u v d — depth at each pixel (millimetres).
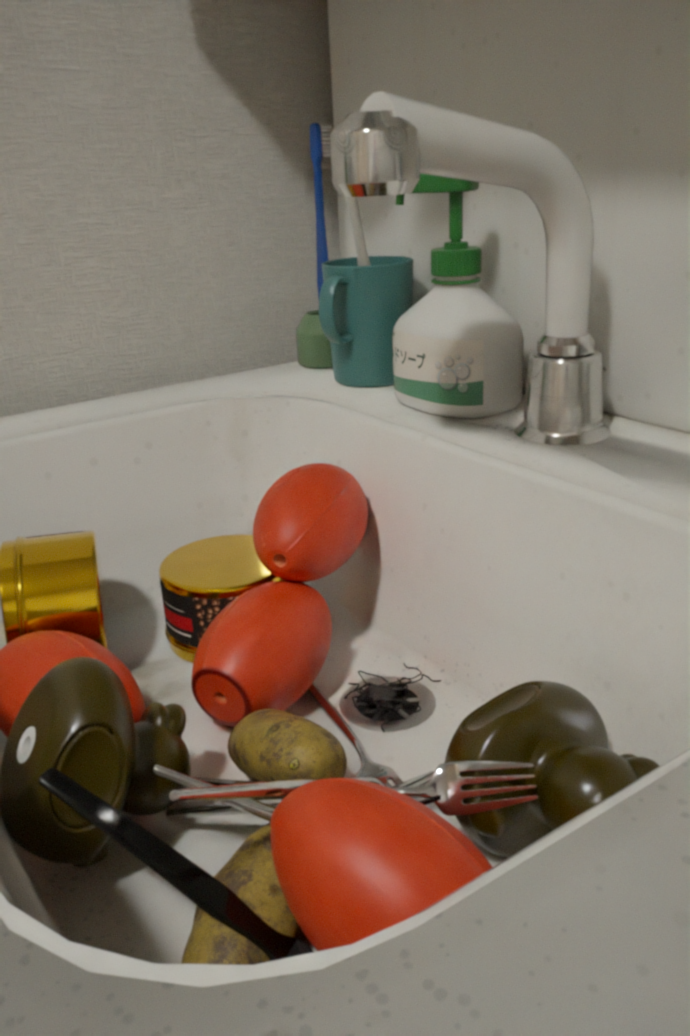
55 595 527
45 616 525
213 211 746
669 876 211
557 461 493
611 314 550
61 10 639
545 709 396
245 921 337
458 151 425
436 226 664
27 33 631
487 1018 179
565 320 508
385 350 660
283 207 781
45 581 528
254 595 515
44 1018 184
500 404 578
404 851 316
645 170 505
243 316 789
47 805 371
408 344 589
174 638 583
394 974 190
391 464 579
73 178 676
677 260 502
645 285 524
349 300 646
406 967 191
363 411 612
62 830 373
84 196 684
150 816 445
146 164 704
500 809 374
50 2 633
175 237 734
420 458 555
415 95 647
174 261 739
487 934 198
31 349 694
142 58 679
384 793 341
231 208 754
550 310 512
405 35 640
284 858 333
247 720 437
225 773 473
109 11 657
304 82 759
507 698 419
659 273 514
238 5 709
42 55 640
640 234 518
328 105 777
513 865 218
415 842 320
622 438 525
